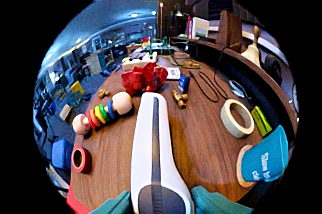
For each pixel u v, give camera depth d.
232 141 0.130
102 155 0.111
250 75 0.251
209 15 0.256
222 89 0.239
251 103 0.213
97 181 0.077
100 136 0.134
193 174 0.101
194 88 0.234
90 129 0.141
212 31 0.387
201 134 0.144
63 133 0.750
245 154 0.096
